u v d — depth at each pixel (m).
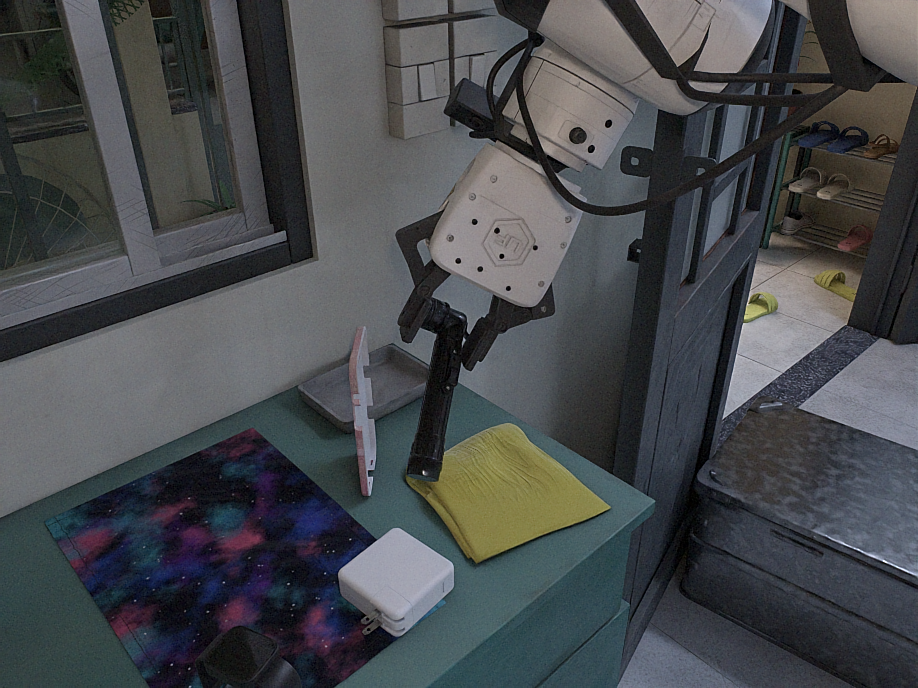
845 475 1.593
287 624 0.617
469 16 0.886
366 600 0.607
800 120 0.329
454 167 0.975
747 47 0.433
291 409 0.880
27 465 0.735
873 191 3.277
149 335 0.771
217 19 0.744
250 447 0.817
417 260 0.580
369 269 0.942
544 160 0.506
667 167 0.915
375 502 0.742
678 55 0.432
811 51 3.261
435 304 0.619
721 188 1.159
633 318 1.036
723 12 0.422
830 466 1.619
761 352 2.687
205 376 0.836
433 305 0.618
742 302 1.569
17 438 0.718
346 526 0.712
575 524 0.714
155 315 0.769
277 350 0.891
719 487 1.561
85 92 0.664
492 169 0.546
